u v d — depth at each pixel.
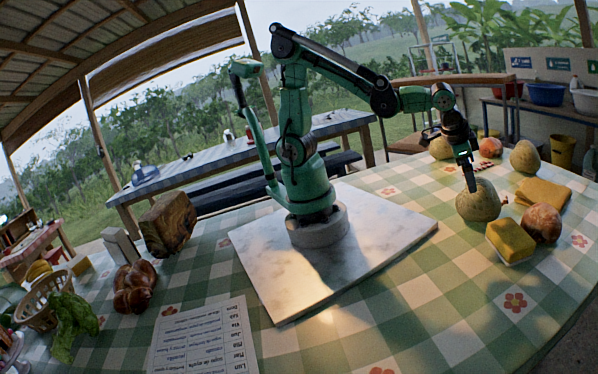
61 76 2.371
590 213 0.308
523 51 1.414
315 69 0.419
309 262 0.506
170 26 2.329
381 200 0.653
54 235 1.880
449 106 0.347
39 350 0.336
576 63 0.921
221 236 0.738
